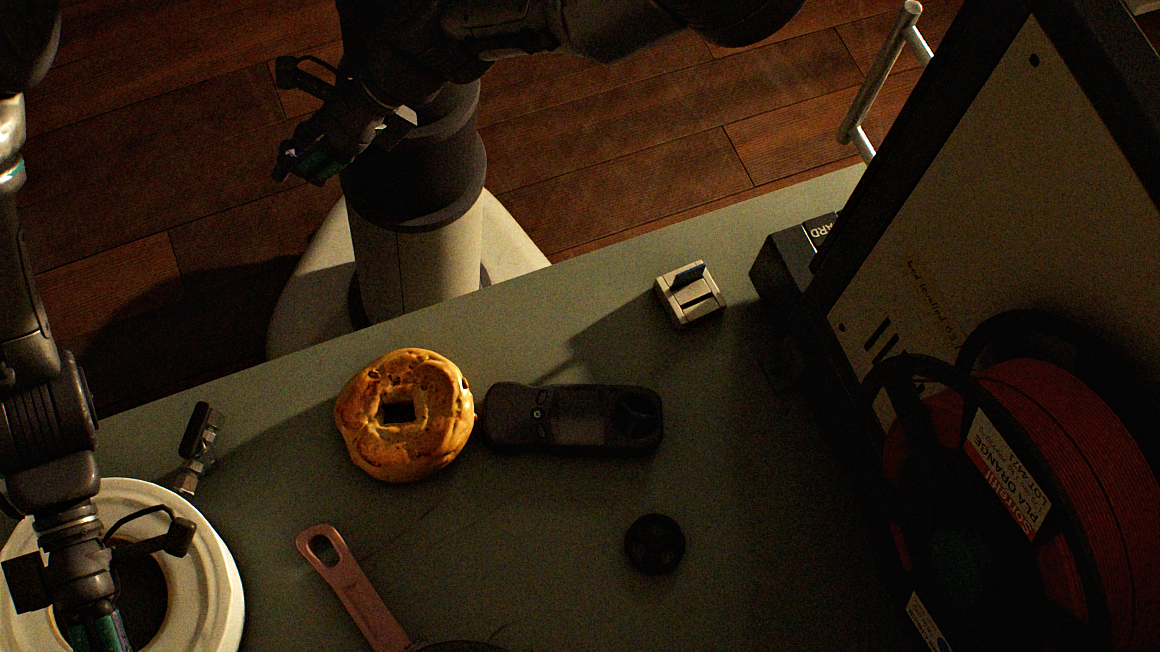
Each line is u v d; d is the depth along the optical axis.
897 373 0.532
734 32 0.583
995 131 0.525
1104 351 0.478
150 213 1.847
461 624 0.764
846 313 0.735
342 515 0.785
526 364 0.837
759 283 0.848
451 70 0.742
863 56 2.086
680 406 0.835
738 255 0.885
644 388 0.816
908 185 0.613
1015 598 0.491
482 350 0.838
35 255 1.803
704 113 2.006
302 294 1.534
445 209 1.210
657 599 0.781
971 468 0.495
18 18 0.532
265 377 0.817
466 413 0.788
